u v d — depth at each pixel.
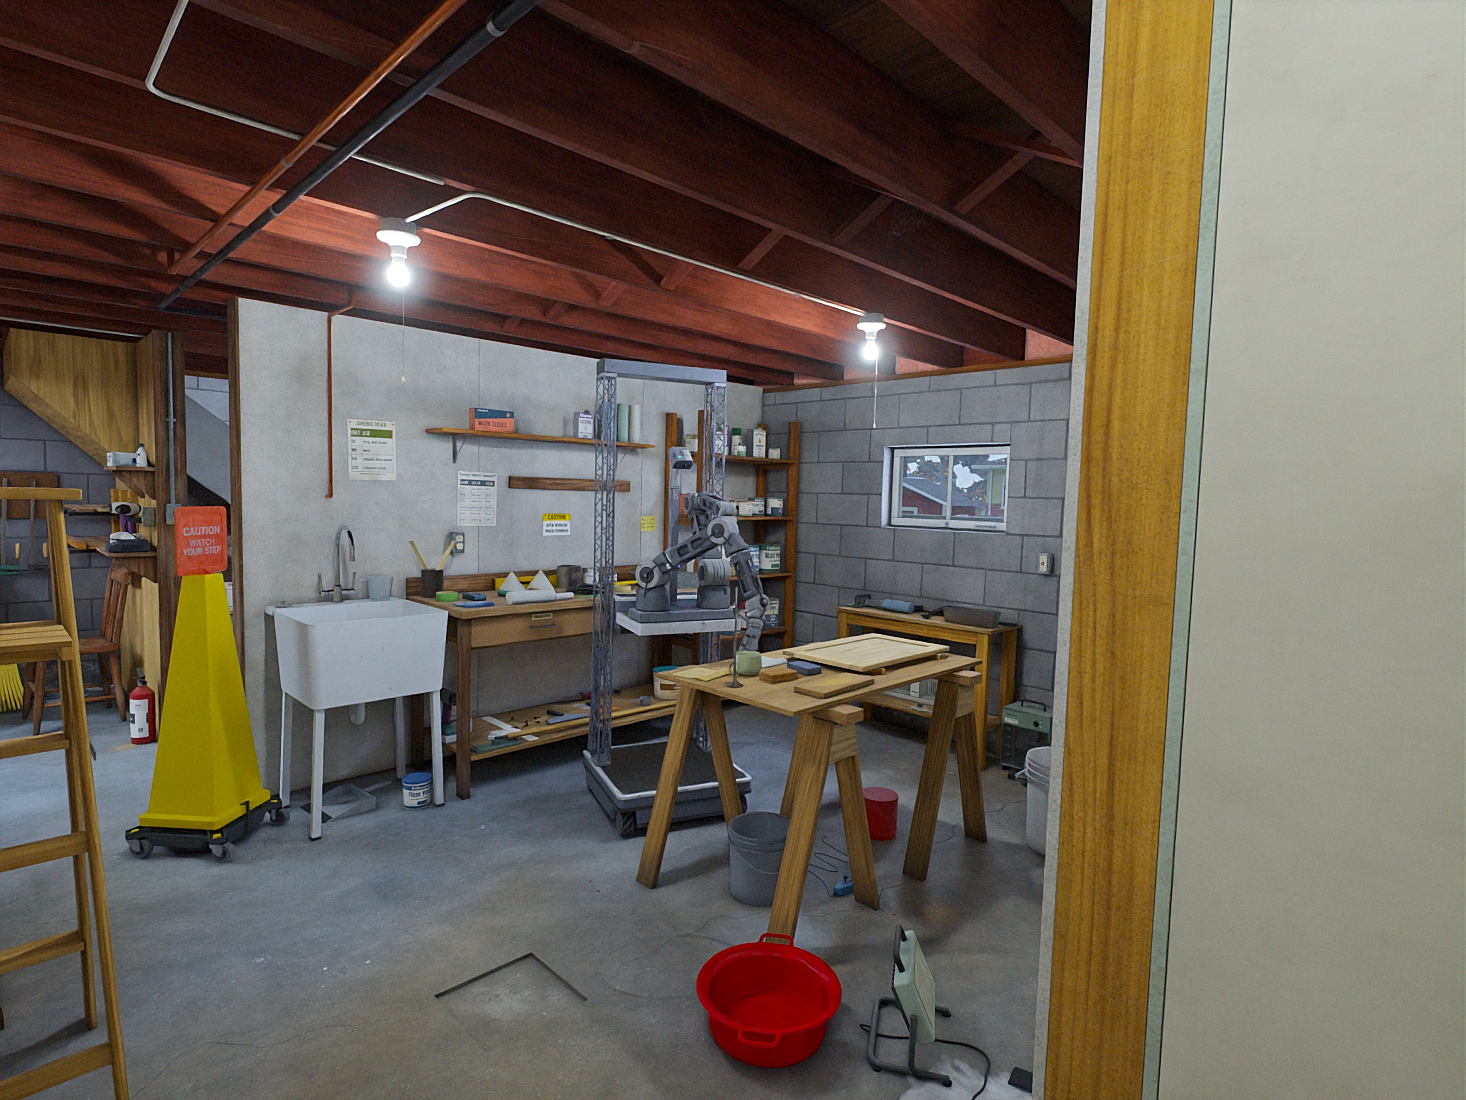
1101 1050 0.716
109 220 2.409
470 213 2.389
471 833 3.128
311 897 2.612
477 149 1.973
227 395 5.507
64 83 1.715
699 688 2.584
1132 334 0.678
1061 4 1.549
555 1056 1.907
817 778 2.367
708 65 1.439
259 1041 1.931
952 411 4.439
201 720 2.877
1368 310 0.564
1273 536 0.609
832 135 1.703
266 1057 1.878
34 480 4.772
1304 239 0.589
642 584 3.138
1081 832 0.722
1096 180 0.696
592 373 4.462
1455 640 0.536
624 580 4.699
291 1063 1.861
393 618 3.153
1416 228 0.544
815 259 2.933
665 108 1.880
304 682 3.031
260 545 3.330
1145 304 0.670
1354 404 0.571
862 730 4.660
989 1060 1.924
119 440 4.341
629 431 4.563
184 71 1.539
